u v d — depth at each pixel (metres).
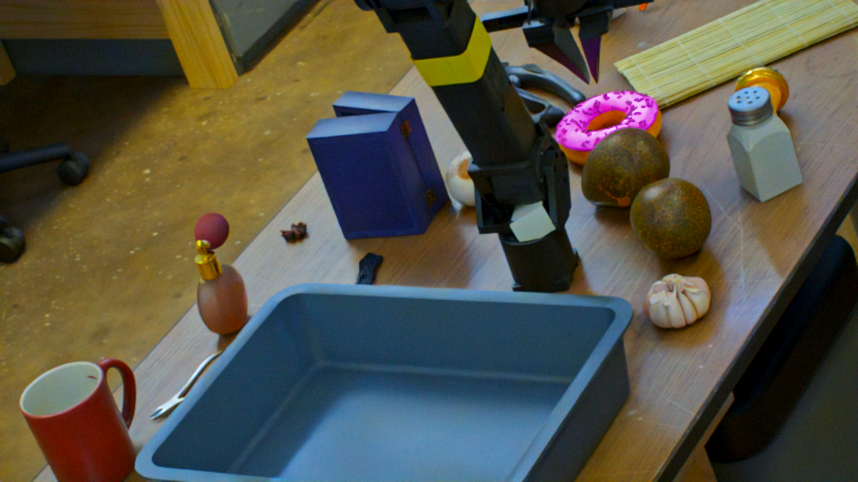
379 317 2.215
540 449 1.938
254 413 2.210
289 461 2.167
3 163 4.395
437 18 2.067
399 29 2.092
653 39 2.619
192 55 4.571
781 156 2.274
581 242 2.328
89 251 4.217
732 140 2.283
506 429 2.108
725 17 2.590
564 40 2.386
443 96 2.158
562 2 2.334
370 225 2.444
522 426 2.104
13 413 3.851
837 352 2.812
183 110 4.560
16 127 4.720
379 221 2.437
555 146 2.257
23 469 3.708
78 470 2.205
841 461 2.834
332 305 2.237
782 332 2.723
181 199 4.271
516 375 2.165
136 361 3.868
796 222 2.244
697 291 2.147
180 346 2.393
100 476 2.211
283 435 2.204
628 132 2.311
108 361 2.241
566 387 2.132
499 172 2.220
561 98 2.573
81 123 4.647
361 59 4.510
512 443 2.088
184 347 2.389
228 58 4.574
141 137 4.520
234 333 2.383
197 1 4.495
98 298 4.072
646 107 2.434
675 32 2.617
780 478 2.711
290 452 2.178
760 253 2.220
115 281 4.102
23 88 4.861
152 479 2.073
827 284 2.779
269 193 4.192
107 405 2.200
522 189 2.233
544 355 2.139
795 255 2.200
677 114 2.472
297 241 2.493
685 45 2.566
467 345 2.179
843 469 2.840
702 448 2.596
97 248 4.217
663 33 2.623
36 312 4.096
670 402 2.075
